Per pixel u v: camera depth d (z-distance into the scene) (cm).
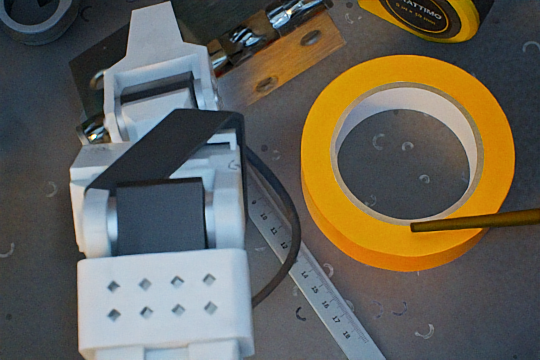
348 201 65.0
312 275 66.3
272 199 67.8
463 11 65.8
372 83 67.2
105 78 48.9
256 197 67.8
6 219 68.1
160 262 38.2
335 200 65.0
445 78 67.3
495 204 64.8
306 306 66.2
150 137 43.4
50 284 66.8
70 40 71.7
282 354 65.4
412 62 67.6
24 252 67.5
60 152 69.4
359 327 65.4
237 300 37.8
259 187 68.0
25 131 69.8
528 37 71.4
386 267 66.5
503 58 71.0
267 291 50.6
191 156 41.7
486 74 70.6
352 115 67.5
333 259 67.1
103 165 42.4
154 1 72.5
